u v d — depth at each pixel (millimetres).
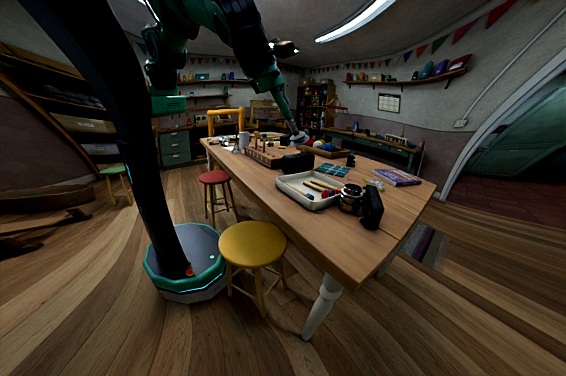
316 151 995
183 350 552
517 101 1543
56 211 1411
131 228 1223
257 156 798
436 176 2143
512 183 3200
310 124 4342
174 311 672
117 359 553
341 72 3314
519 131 3293
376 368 536
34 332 655
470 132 1734
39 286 804
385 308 733
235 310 751
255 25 199
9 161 1587
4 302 765
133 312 660
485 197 2310
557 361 676
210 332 609
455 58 1757
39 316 696
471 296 815
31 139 1758
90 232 1138
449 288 837
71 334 628
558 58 1444
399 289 837
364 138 2529
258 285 647
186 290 660
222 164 809
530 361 653
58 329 648
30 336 647
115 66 366
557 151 3410
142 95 420
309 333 535
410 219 384
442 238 1273
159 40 379
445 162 1988
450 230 1392
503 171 3465
